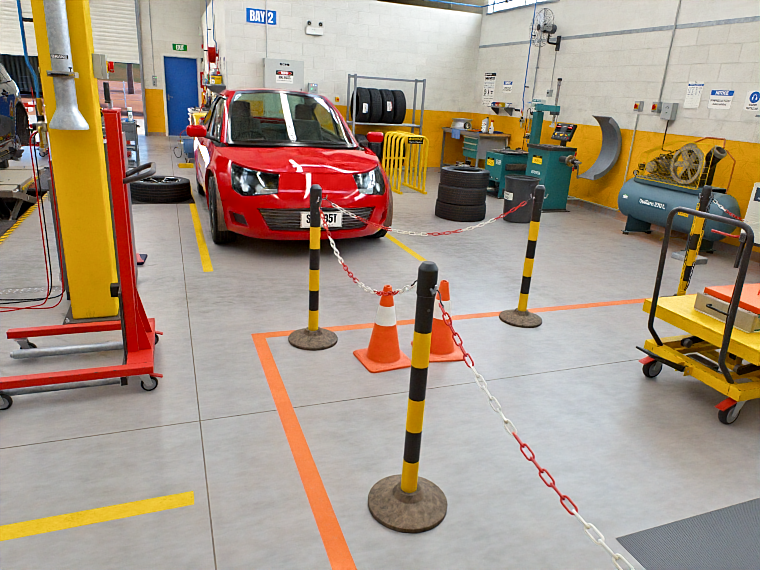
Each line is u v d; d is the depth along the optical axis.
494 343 3.520
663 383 3.143
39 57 2.949
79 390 2.699
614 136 7.618
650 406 2.890
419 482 2.149
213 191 5.007
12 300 3.701
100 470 2.162
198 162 6.759
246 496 2.075
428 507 2.024
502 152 8.863
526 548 1.917
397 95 9.998
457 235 6.234
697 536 2.016
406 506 2.010
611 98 7.723
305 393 2.802
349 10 9.793
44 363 2.928
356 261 5.038
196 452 2.303
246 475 2.186
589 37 8.040
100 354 3.061
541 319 3.907
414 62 10.505
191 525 1.923
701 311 2.966
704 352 3.144
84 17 2.962
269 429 2.489
